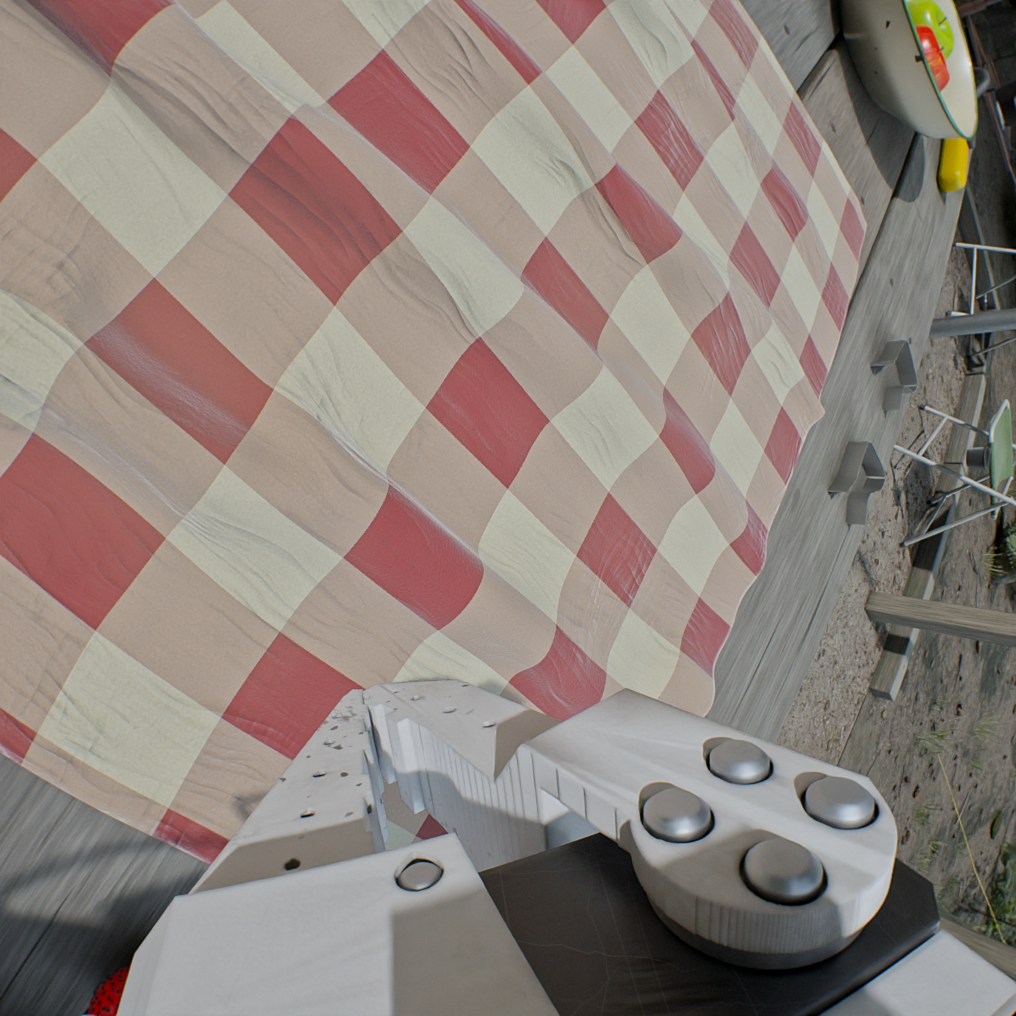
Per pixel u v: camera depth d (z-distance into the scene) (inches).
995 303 123.85
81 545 5.79
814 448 14.96
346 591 7.48
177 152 5.83
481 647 8.69
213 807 6.75
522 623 8.71
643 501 10.90
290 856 2.25
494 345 8.39
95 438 5.35
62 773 5.70
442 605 7.97
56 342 4.92
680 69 10.47
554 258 9.29
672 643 11.70
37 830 5.56
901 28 13.36
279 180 6.20
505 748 2.96
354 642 7.76
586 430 9.63
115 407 5.23
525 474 9.18
